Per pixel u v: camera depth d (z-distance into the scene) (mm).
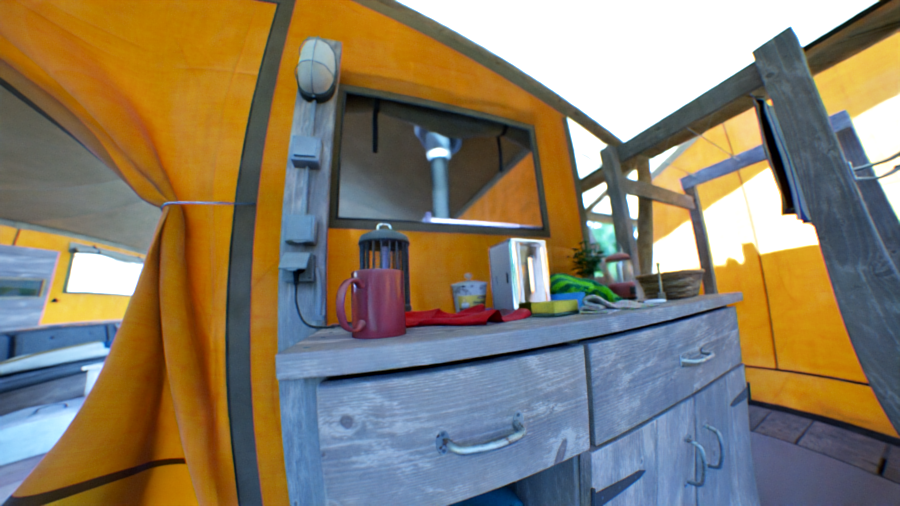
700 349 514
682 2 836
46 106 532
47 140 1535
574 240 1192
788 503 718
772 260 1299
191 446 519
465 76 1124
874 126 993
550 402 345
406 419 274
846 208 491
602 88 1333
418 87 1020
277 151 782
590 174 2056
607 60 1177
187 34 710
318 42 637
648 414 418
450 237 958
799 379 1165
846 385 1041
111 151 559
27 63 600
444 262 934
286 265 534
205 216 712
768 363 1297
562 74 1345
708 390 512
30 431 1250
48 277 2145
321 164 682
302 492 531
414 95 1006
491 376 319
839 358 1055
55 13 604
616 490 363
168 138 698
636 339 432
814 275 1125
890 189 962
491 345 312
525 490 501
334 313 773
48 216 2119
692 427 470
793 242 1203
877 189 828
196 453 522
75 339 2219
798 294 1182
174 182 684
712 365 532
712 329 553
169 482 555
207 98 721
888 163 967
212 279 695
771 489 766
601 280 802
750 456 566
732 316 613
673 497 420
